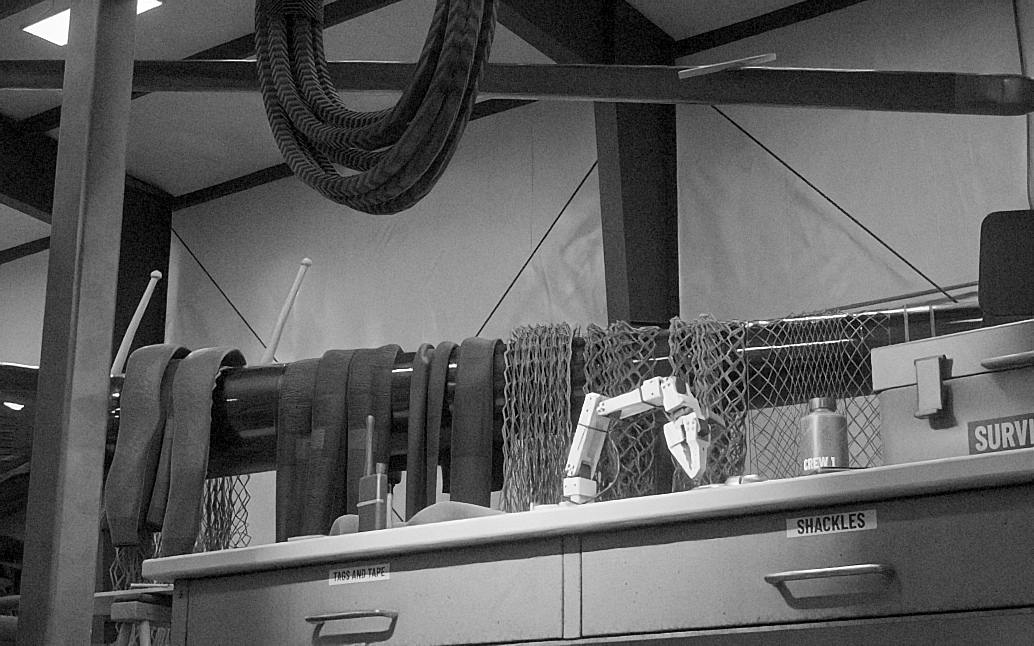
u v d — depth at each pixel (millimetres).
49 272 996
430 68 906
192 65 6084
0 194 15908
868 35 13019
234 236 17088
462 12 899
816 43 13302
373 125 921
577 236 14349
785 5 13433
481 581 2581
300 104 964
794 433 12670
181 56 14886
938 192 12371
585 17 13146
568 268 14342
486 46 916
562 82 5875
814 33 13336
